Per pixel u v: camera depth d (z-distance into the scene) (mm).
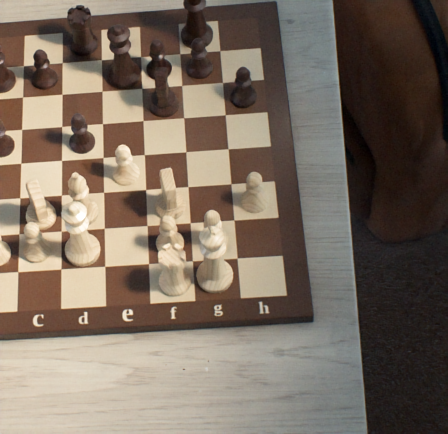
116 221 1227
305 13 1362
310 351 1144
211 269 1153
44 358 1169
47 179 1263
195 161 1256
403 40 1732
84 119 1250
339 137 1269
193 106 1294
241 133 1269
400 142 1804
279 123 1270
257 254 1190
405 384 1908
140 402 1134
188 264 1192
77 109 1308
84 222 1169
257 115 1279
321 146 1265
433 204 1944
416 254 2029
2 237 1231
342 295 1171
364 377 1922
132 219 1226
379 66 1746
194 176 1246
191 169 1251
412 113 1760
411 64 1730
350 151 1916
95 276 1196
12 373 1164
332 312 1163
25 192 1257
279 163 1244
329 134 1272
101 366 1158
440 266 2012
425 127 1776
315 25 1351
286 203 1218
